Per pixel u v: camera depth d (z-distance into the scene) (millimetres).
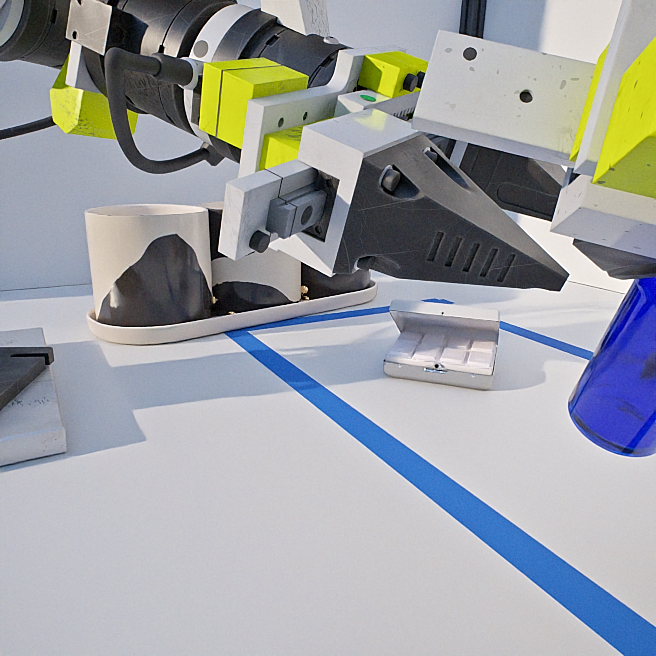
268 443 368
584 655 218
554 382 478
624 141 88
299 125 184
